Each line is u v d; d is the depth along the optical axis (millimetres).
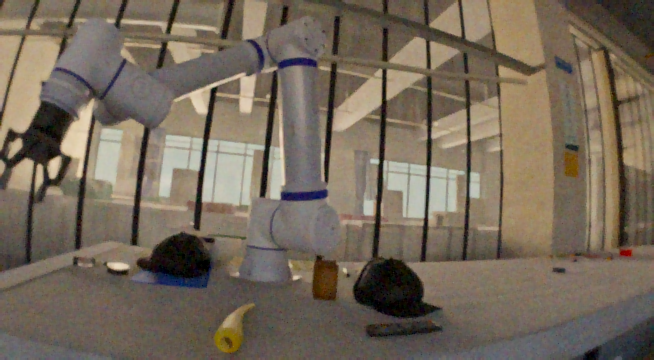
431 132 2260
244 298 832
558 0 2560
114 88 515
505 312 771
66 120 446
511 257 2559
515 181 2635
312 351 533
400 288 794
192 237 1006
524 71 2451
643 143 3359
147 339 475
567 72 2420
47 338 369
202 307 705
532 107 2477
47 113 415
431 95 2293
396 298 783
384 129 2160
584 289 961
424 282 1194
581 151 2366
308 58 936
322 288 896
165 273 957
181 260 938
